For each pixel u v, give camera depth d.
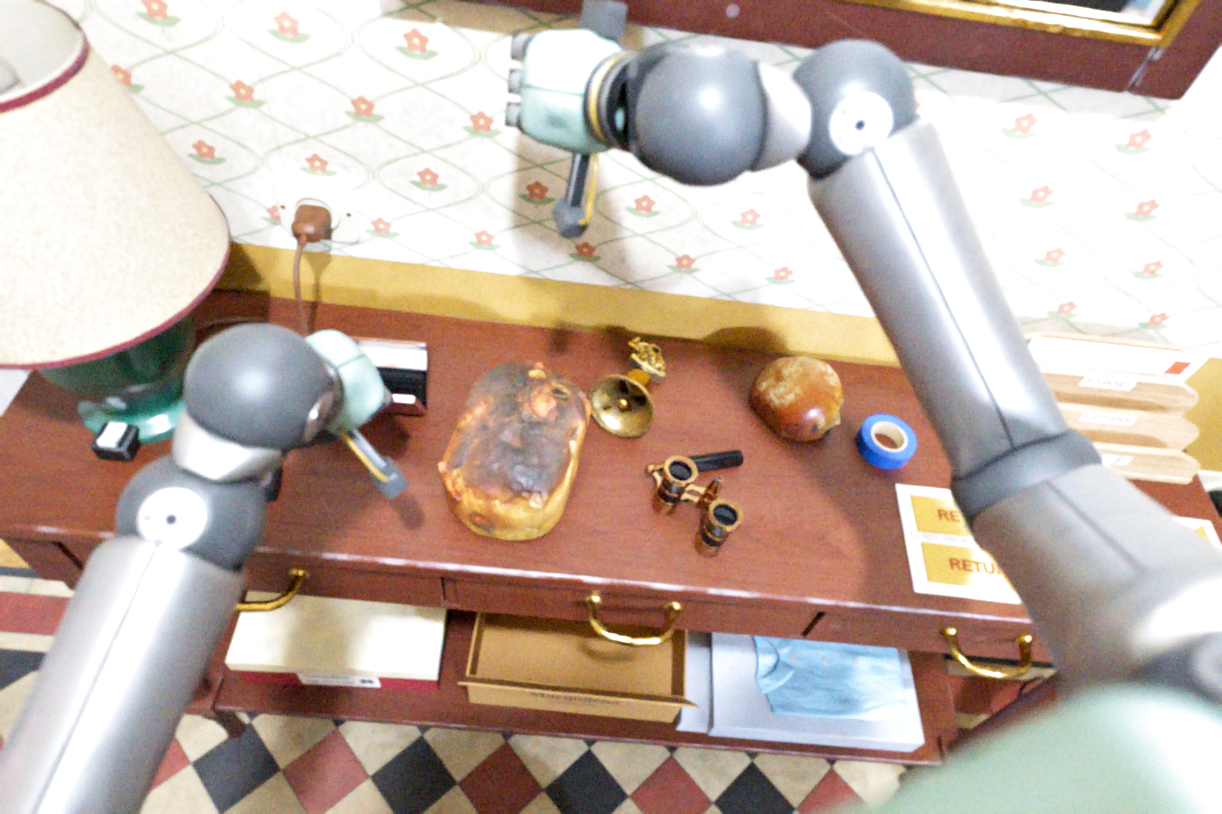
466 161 0.779
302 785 1.341
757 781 1.429
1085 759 0.119
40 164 0.524
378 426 0.827
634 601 0.827
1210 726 0.123
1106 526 0.355
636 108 0.468
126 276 0.592
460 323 0.929
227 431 0.425
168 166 0.621
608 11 0.496
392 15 0.667
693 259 0.865
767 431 0.883
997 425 0.479
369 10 0.665
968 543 0.821
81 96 0.536
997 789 0.116
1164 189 0.767
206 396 0.420
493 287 0.914
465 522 0.749
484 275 0.900
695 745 1.264
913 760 1.288
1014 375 0.463
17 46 0.607
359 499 0.772
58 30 0.588
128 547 0.401
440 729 1.421
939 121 0.721
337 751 1.379
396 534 0.754
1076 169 0.754
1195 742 0.120
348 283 0.920
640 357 0.904
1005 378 0.462
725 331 0.955
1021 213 0.797
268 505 0.757
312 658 1.180
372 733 1.404
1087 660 0.275
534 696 1.218
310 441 0.565
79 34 0.552
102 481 0.753
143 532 0.405
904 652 1.346
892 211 0.426
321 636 1.201
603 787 1.393
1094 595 0.314
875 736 1.253
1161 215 0.791
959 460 0.504
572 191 0.547
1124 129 0.718
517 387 0.761
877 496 0.846
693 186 0.447
